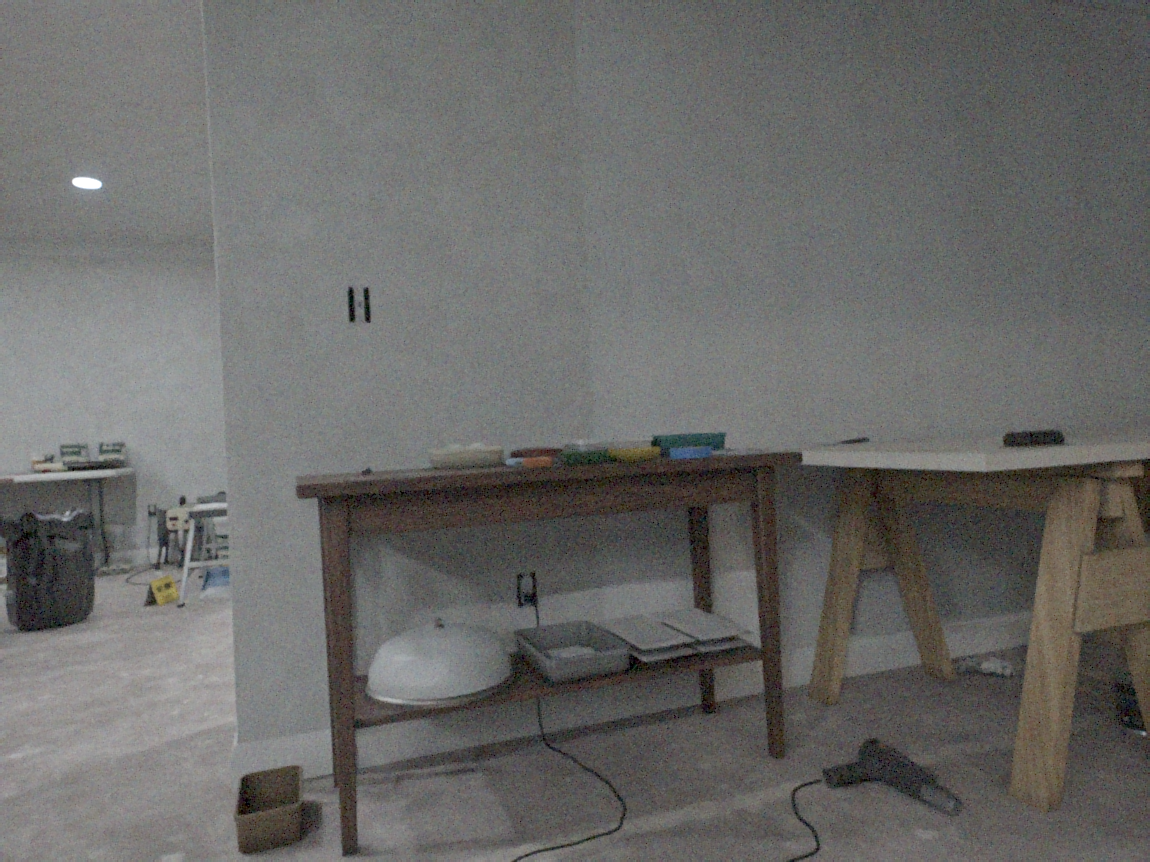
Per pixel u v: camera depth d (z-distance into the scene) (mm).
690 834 1588
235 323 1936
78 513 3883
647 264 2323
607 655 1806
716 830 1598
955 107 2743
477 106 2160
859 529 2320
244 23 1963
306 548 1977
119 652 3299
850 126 2588
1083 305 2927
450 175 2129
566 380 2227
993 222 2789
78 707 2606
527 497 1724
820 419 2518
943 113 2724
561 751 2016
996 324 2781
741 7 2457
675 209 2360
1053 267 2881
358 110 2051
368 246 2049
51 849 1675
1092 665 2517
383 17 2079
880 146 2628
